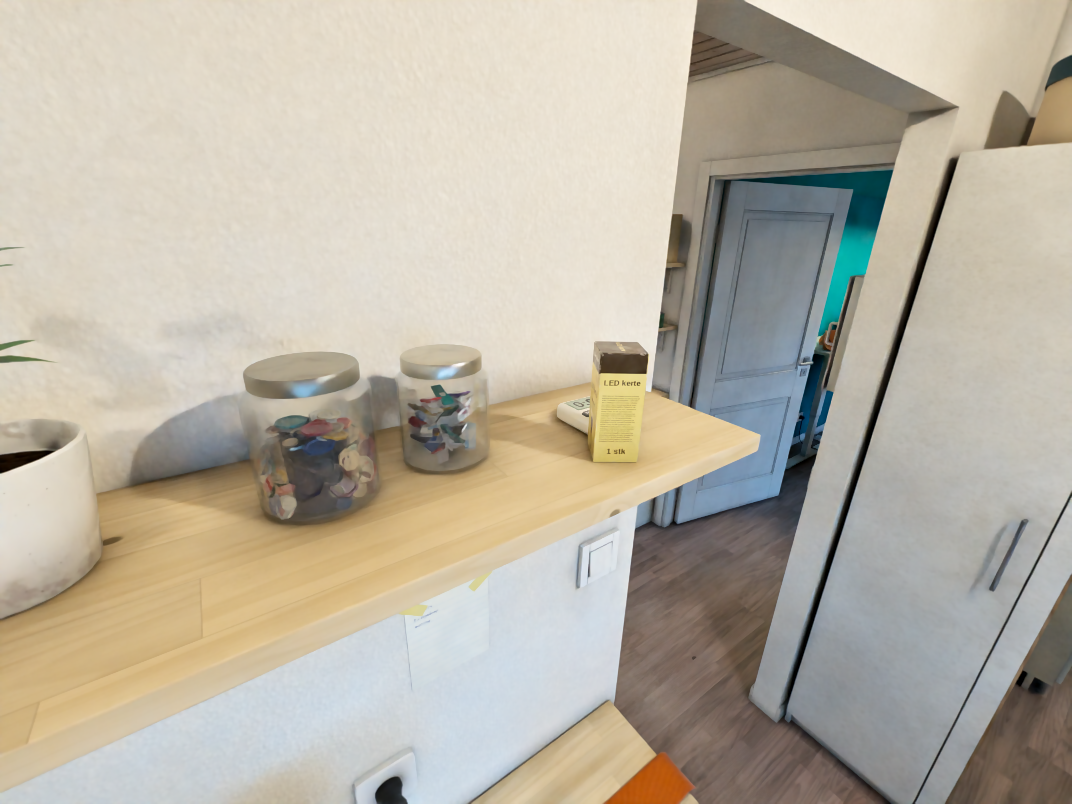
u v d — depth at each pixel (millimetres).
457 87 426
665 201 622
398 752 650
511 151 475
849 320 1480
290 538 317
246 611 258
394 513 346
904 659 1415
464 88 430
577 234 555
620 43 510
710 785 1611
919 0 834
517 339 551
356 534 322
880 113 1674
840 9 712
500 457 432
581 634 830
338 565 293
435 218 451
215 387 388
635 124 555
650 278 651
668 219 636
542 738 861
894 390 1303
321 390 306
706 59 2002
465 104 435
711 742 1745
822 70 850
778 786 1613
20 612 253
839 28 725
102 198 316
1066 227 991
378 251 430
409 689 625
